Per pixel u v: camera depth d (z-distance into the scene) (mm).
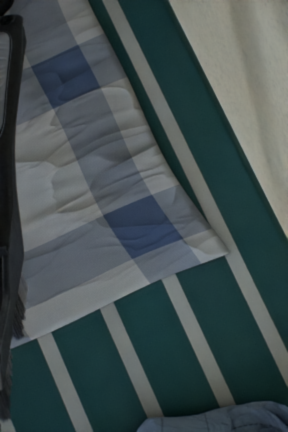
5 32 488
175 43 563
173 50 561
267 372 514
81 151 545
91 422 508
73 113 551
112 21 566
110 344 518
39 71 557
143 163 543
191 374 514
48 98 553
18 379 514
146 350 517
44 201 538
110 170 542
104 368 515
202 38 974
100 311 523
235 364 515
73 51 560
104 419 508
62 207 537
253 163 993
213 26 905
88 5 568
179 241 531
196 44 1014
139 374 514
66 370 515
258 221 535
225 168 543
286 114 788
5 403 396
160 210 536
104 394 511
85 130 548
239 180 541
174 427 495
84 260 529
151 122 550
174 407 510
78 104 552
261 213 536
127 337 519
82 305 523
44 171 542
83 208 537
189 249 530
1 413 394
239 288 526
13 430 507
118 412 509
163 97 554
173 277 527
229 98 971
